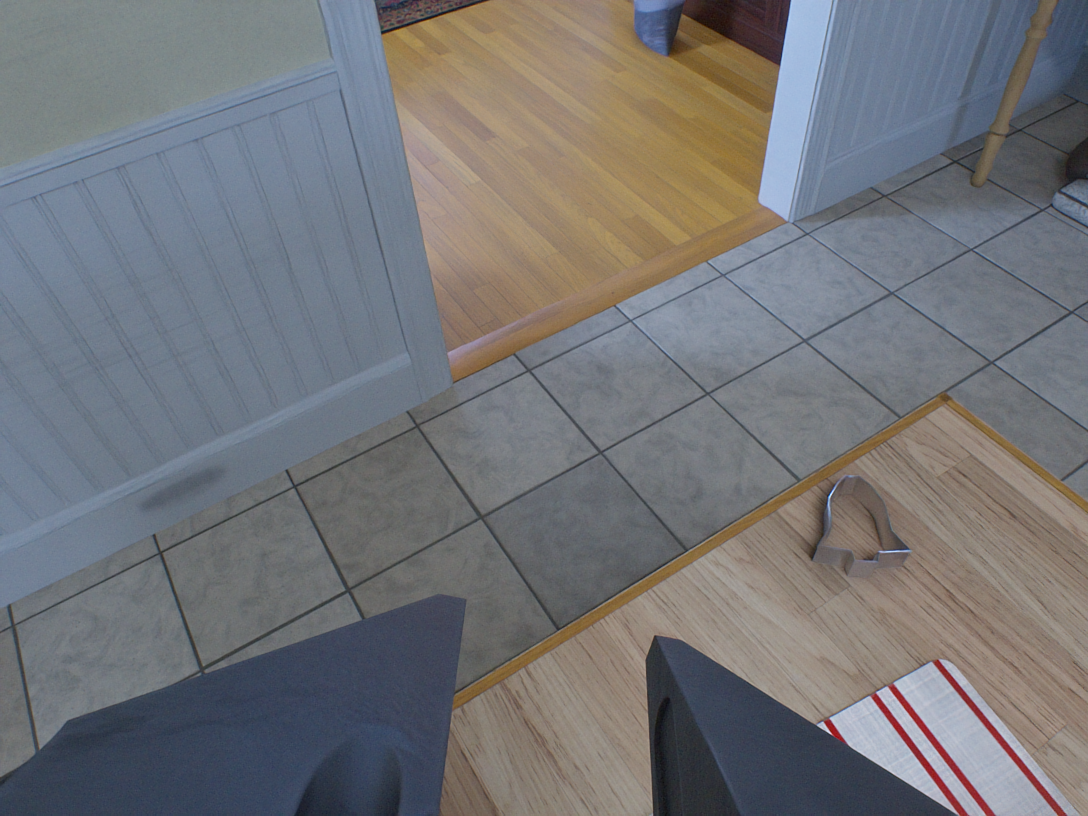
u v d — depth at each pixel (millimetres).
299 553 1702
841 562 591
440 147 2702
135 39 1150
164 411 1583
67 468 1542
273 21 1236
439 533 1713
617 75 2950
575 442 1850
